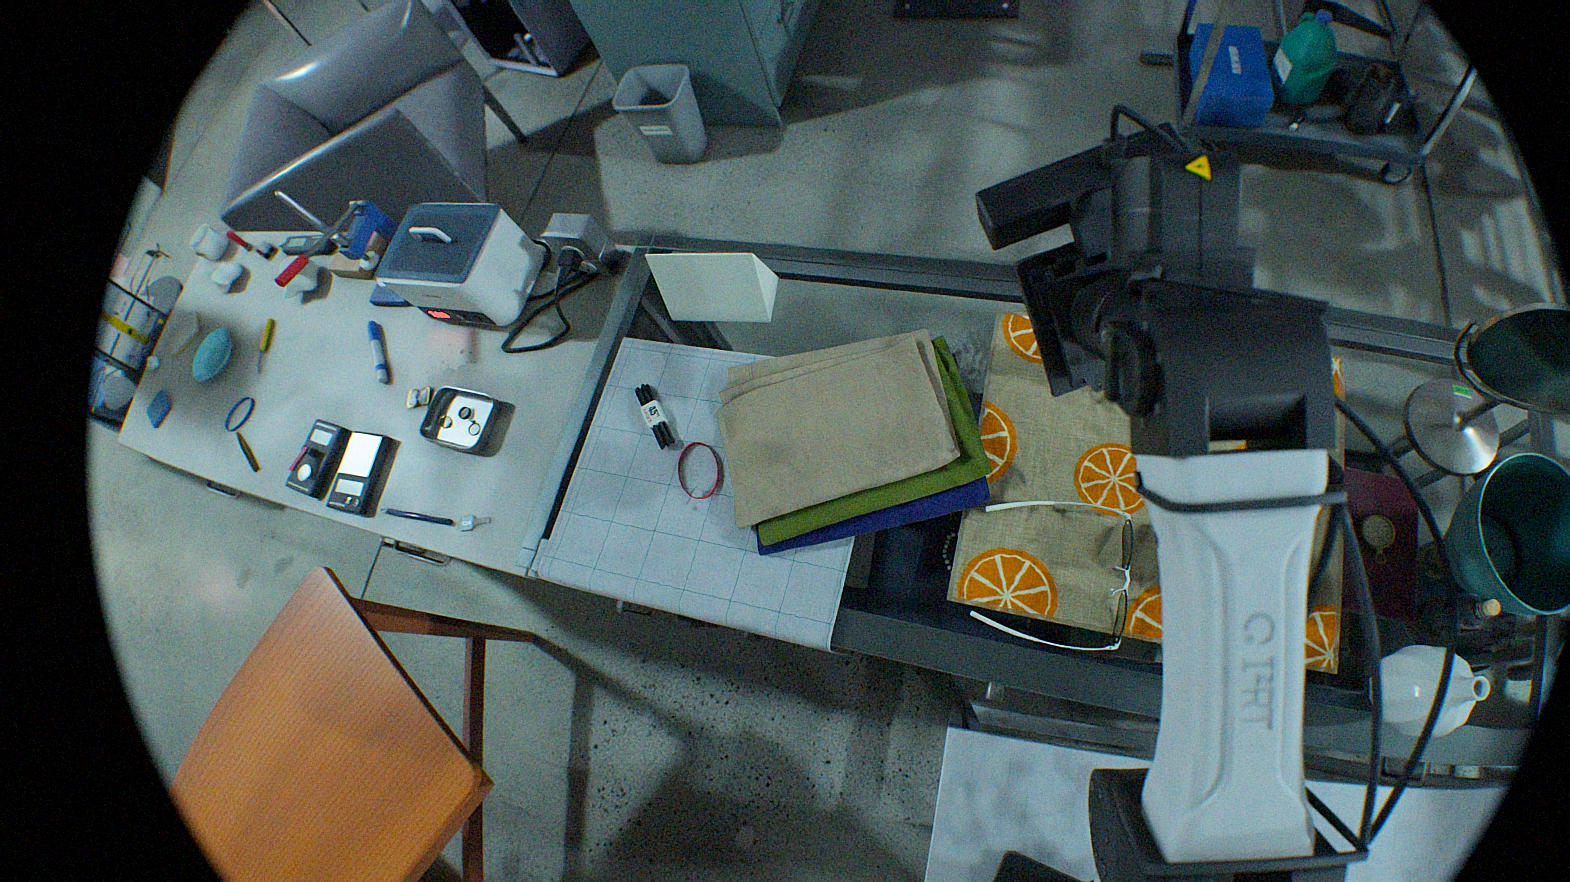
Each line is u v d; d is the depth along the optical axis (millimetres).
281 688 1058
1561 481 519
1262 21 2070
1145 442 279
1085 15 2203
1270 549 242
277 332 1114
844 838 1488
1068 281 406
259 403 1063
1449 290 1642
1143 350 260
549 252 1021
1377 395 1593
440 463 939
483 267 900
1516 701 1280
